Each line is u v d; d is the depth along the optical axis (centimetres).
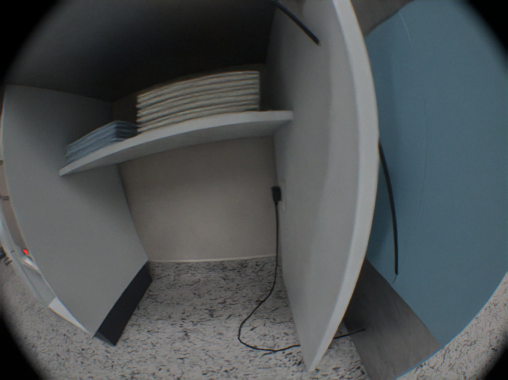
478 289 5.4
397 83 15.6
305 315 30.0
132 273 51.8
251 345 37.3
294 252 38.7
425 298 13.5
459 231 9.8
